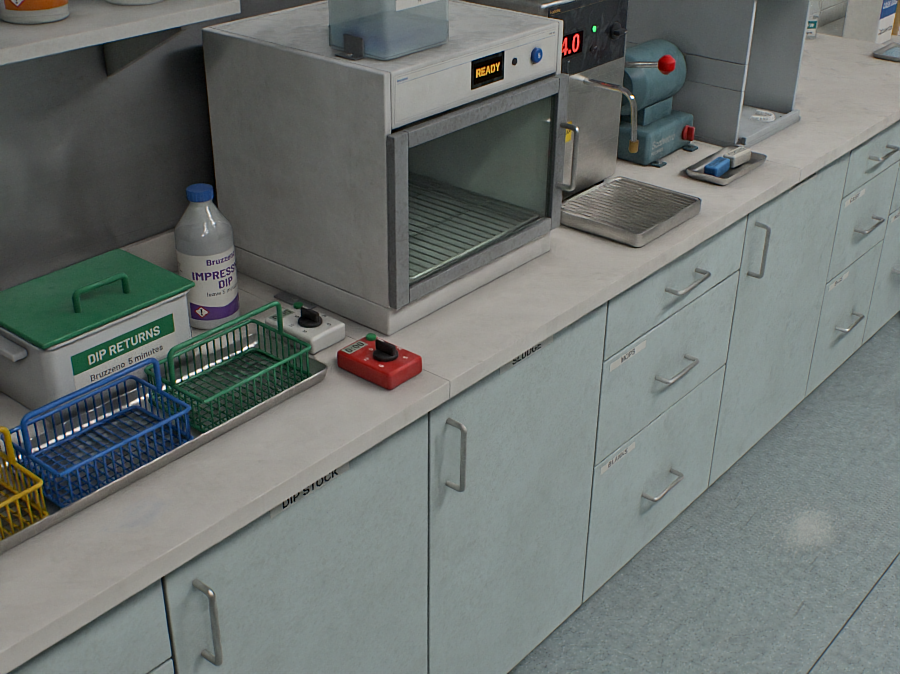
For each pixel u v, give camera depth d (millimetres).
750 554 2727
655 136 2469
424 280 1791
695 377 2500
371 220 1717
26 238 1759
